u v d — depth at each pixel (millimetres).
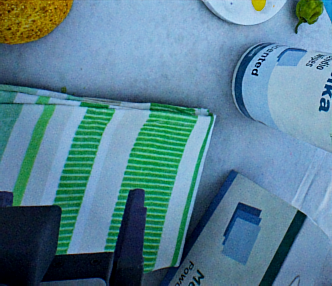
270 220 387
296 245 361
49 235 148
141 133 361
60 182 315
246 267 364
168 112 369
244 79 434
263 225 387
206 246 403
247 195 423
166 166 380
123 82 359
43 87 312
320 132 352
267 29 491
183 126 382
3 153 285
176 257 385
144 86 375
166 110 376
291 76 387
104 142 338
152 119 359
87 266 157
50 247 151
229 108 454
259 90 412
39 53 308
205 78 426
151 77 380
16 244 132
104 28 343
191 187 393
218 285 366
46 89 313
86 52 334
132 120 350
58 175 315
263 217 394
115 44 351
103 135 338
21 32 270
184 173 391
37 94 300
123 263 176
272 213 392
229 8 436
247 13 450
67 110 311
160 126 367
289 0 518
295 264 362
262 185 503
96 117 325
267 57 430
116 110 335
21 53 299
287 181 539
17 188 294
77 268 155
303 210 569
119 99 357
